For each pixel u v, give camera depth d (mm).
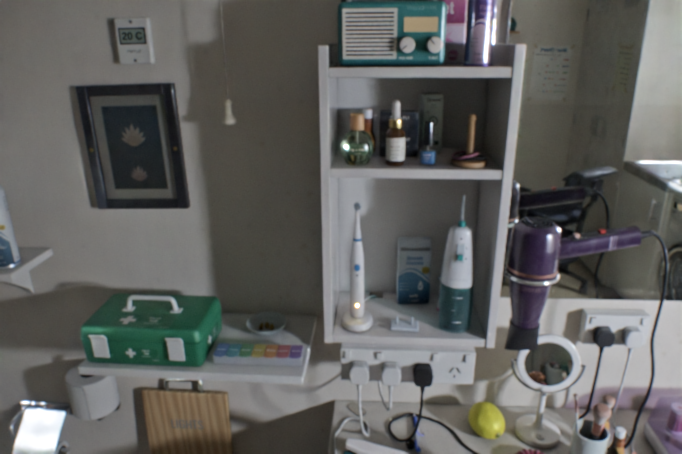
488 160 959
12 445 1453
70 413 1383
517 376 1145
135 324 1034
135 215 1183
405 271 1110
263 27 1025
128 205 1157
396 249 1155
